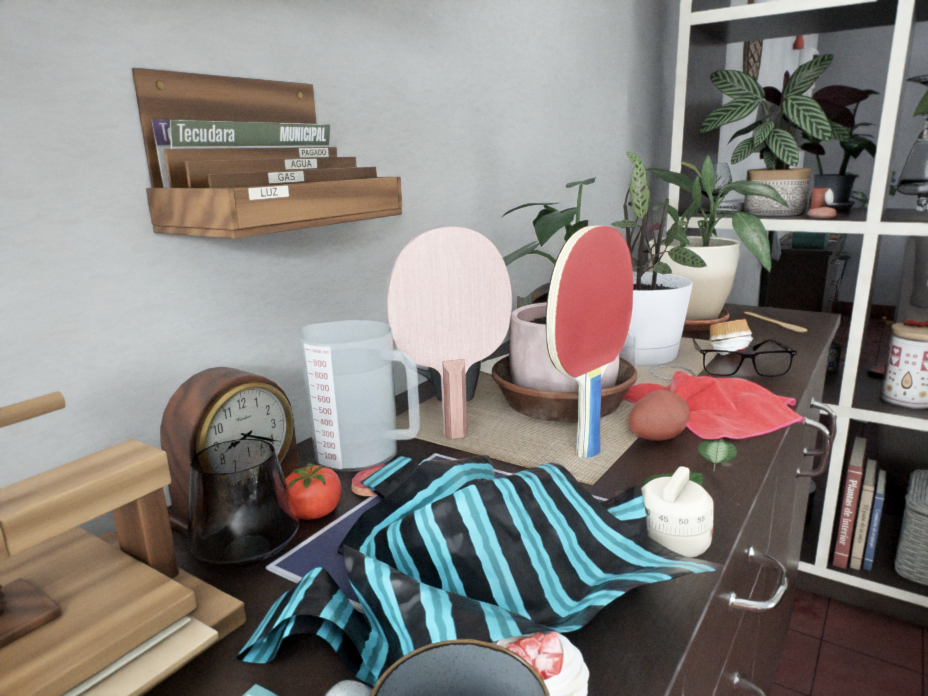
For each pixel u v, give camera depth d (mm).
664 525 546
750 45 2559
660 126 1873
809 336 1179
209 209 590
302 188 638
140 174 634
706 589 514
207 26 671
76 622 433
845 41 4043
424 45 959
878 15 1454
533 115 1255
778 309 1379
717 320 1221
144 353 663
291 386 835
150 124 629
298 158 707
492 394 940
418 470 571
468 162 1095
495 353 1136
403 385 1031
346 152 858
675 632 469
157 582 472
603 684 425
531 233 1315
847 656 1494
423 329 753
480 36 1074
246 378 613
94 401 627
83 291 605
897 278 4211
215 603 488
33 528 423
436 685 323
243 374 618
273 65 744
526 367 840
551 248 1399
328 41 807
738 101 1576
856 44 4016
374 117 893
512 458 741
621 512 570
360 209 710
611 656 449
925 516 1536
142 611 442
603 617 486
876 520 1595
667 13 1792
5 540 410
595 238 670
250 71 720
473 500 499
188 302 696
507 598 478
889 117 1336
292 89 763
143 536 493
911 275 2186
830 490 1590
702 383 857
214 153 656
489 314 771
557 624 455
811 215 1492
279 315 802
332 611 440
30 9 538
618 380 908
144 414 672
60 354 595
